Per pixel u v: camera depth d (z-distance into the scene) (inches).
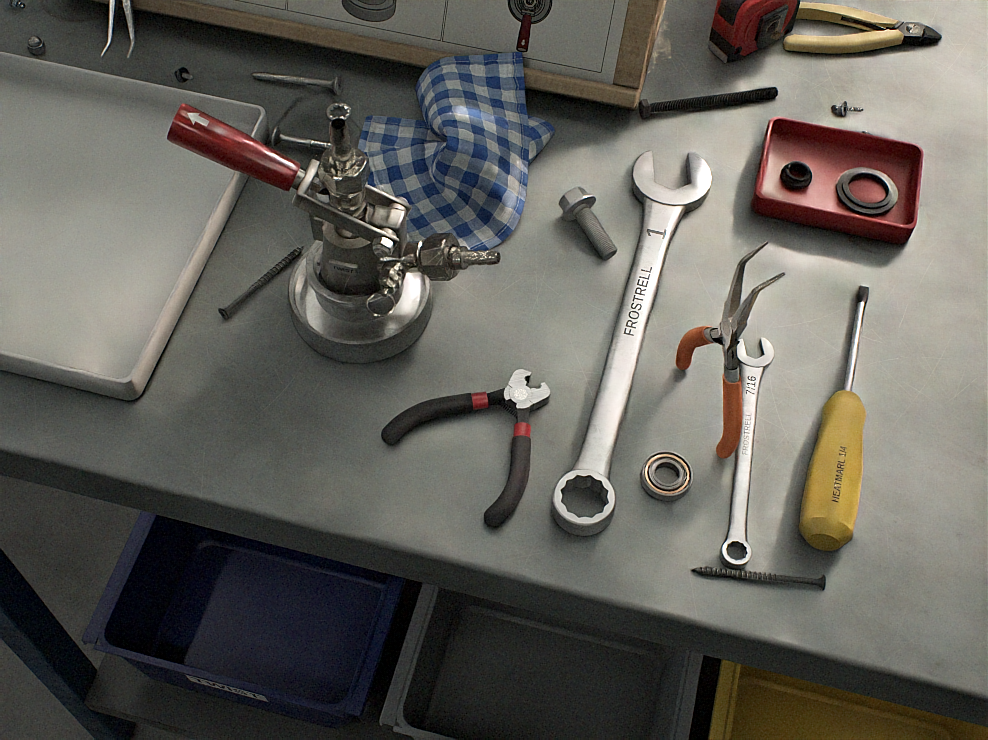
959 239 33.17
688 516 28.60
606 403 29.71
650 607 27.39
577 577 27.74
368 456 29.32
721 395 30.40
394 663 55.70
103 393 29.89
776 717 54.50
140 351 30.67
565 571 27.82
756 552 28.14
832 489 27.65
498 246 32.79
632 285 31.68
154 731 61.70
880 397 30.44
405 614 56.97
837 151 34.65
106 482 29.31
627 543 28.21
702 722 54.49
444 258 28.49
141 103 35.12
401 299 30.77
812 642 27.01
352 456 29.31
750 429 29.65
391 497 28.74
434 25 35.24
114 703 54.52
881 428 29.96
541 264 32.49
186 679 52.43
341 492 28.79
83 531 67.51
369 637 51.03
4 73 35.63
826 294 32.11
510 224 32.82
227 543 58.45
